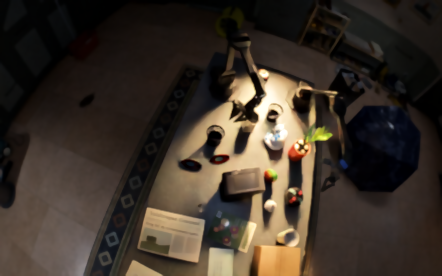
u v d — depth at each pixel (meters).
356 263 1.498
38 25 1.638
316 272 1.452
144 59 2.417
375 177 1.687
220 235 0.856
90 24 2.582
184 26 2.883
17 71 1.595
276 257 0.735
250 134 1.133
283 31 2.920
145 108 2.052
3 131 1.600
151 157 1.797
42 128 1.770
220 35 2.848
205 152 1.047
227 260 0.804
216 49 2.659
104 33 2.658
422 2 1.606
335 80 2.171
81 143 1.765
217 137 1.093
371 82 2.898
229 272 0.778
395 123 1.540
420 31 2.016
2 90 1.448
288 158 1.089
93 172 1.650
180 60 2.467
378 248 1.576
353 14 2.422
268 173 0.961
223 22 2.581
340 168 0.885
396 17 2.089
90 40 2.297
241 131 1.135
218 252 0.818
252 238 0.865
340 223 1.691
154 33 2.724
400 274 1.417
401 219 1.751
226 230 0.870
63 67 2.236
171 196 0.917
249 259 0.817
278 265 0.719
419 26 1.961
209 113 1.168
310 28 2.953
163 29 2.795
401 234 1.658
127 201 1.576
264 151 1.092
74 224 1.398
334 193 1.839
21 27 1.395
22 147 1.620
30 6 1.374
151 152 1.820
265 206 0.917
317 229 1.648
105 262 1.301
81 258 1.275
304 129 1.201
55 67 2.226
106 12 2.812
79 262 1.254
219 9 3.158
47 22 1.768
